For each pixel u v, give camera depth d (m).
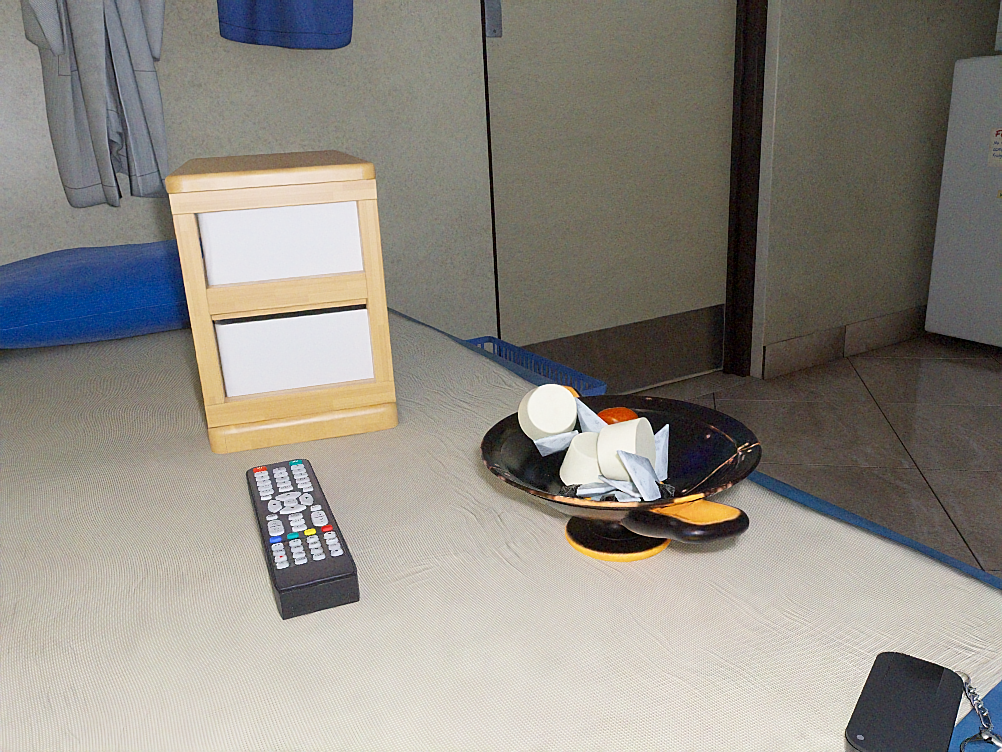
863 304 2.518
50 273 1.081
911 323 2.646
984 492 1.649
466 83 1.691
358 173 0.682
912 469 1.764
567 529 0.550
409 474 0.661
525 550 0.540
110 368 0.990
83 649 0.461
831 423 2.027
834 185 2.323
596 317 2.150
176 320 1.113
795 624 0.451
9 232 1.352
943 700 0.376
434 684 0.419
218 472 0.683
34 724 0.404
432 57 1.641
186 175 0.648
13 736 0.397
